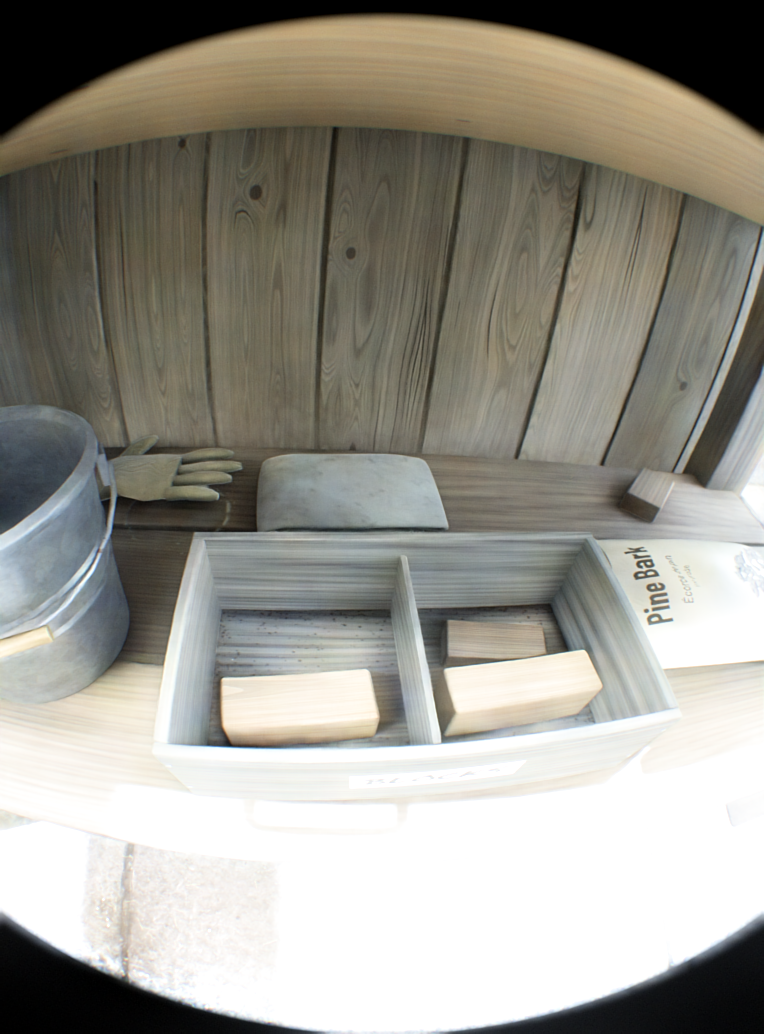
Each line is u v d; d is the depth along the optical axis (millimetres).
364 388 674
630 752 299
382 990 305
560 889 415
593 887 412
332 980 313
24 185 390
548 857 453
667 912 366
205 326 596
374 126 343
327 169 450
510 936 365
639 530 563
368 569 395
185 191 452
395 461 603
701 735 343
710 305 563
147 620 406
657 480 603
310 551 375
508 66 122
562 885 419
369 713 312
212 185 451
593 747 269
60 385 626
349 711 312
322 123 331
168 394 661
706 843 441
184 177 437
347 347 629
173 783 293
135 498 518
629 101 132
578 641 394
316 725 304
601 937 350
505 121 252
